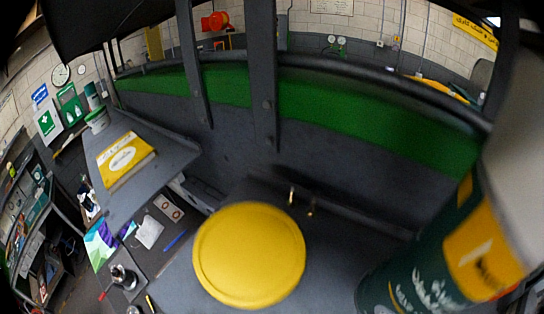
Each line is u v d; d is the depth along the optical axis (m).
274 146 0.241
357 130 0.172
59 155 0.980
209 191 0.468
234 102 0.237
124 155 0.280
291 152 0.247
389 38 1.631
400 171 0.174
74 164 1.228
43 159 0.738
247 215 0.142
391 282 0.086
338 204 0.199
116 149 0.299
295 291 0.148
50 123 0.715
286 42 2.175
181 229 0.654
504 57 0.051
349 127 0.175
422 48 1.449
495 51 0.665
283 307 0.136
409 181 0.174
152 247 0.580
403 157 0.163
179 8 0.158
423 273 0.060
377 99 0.145
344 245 0.180
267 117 0.215
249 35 0.154
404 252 0.087
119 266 0.414
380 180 0.197
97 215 0.670
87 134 0.429
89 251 0.487
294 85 0.178
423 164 0.150
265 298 0.095
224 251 0.119
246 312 0.132
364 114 0.158
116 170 0.249
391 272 0.091
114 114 0.519
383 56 1.840
